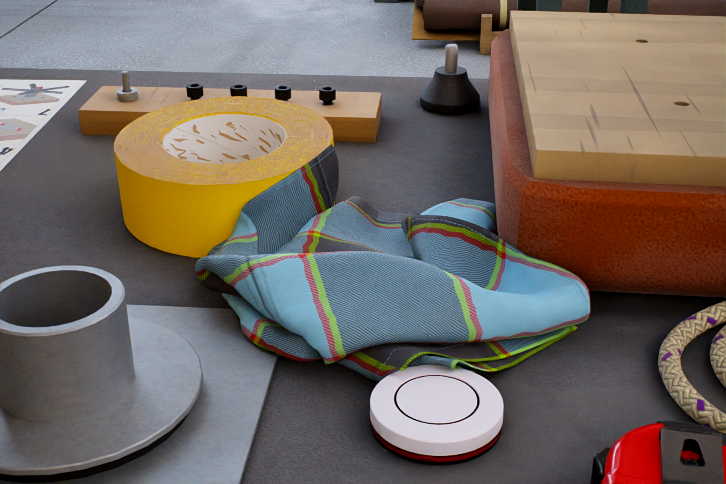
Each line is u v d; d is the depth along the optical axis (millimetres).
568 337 530
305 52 4006
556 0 1917
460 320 500
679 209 516
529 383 493
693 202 515
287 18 4477
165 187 593
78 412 445
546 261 536
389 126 812
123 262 607
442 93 833
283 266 513
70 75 935
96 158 754
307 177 608
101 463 424
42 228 648
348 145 775
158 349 496
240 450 443
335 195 635
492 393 462
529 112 582
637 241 526
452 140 784
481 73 3752
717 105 597
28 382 435
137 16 4519
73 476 426
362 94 820
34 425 443
